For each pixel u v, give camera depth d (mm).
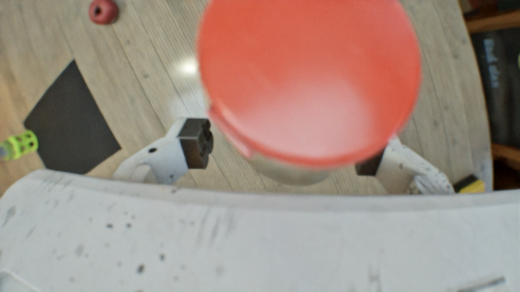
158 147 87
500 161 1146
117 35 466
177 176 98
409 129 451
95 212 54
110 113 525
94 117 530
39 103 543
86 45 480
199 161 99
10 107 571
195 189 60
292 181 87
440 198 50
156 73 483
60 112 541
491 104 649
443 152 454
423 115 438
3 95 562
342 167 496
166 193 59
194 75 475
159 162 87
